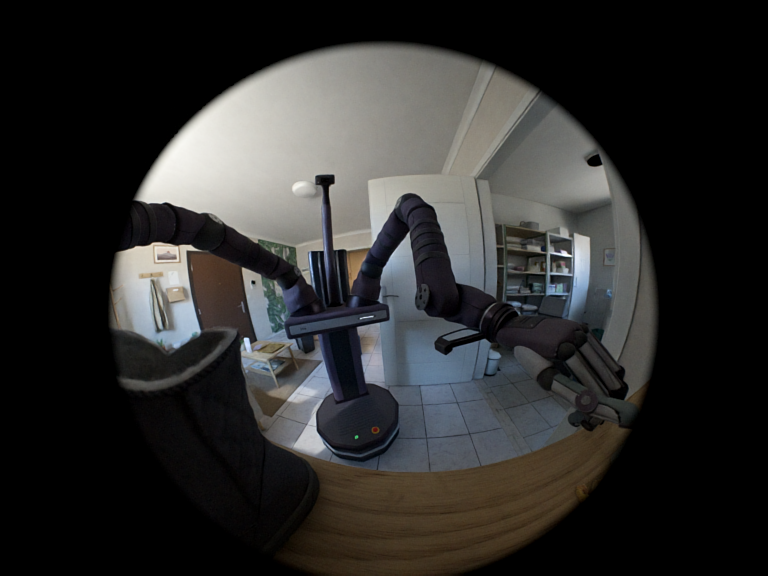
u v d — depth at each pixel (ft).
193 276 4.284
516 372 4.137
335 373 2.915
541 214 5.182
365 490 0.335
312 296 1.837
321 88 1.077
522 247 5.238
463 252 3.387
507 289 5.488
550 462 0.240
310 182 4.623
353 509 0.263
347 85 1.122
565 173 2.266
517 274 6.437
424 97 1.461
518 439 1.960
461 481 0.323
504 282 5.316
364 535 0.179
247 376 4.943
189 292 4.152
